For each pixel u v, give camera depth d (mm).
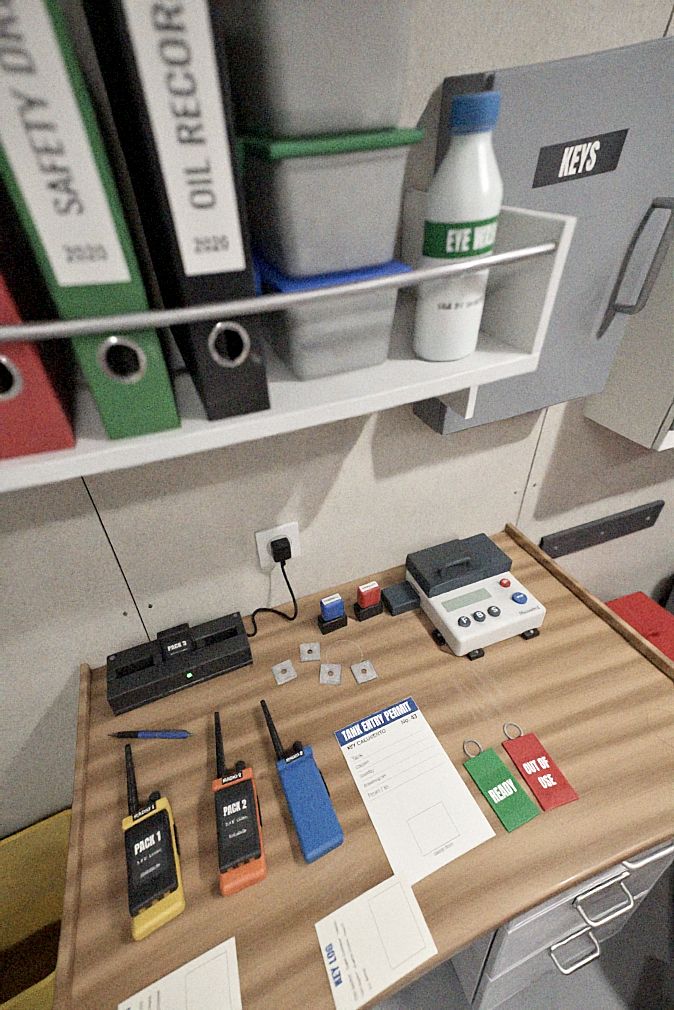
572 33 690
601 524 1319
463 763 783
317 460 886
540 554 1109
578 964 1053
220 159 360
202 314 395
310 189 656
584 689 879
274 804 752
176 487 810
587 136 654
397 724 834
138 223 609
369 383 510
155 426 441
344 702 869
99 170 342
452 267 455
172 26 323
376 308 699
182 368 559
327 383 515
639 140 684
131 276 376
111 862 715
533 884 677
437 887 674
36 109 320
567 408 1055
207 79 339
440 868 688
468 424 835
